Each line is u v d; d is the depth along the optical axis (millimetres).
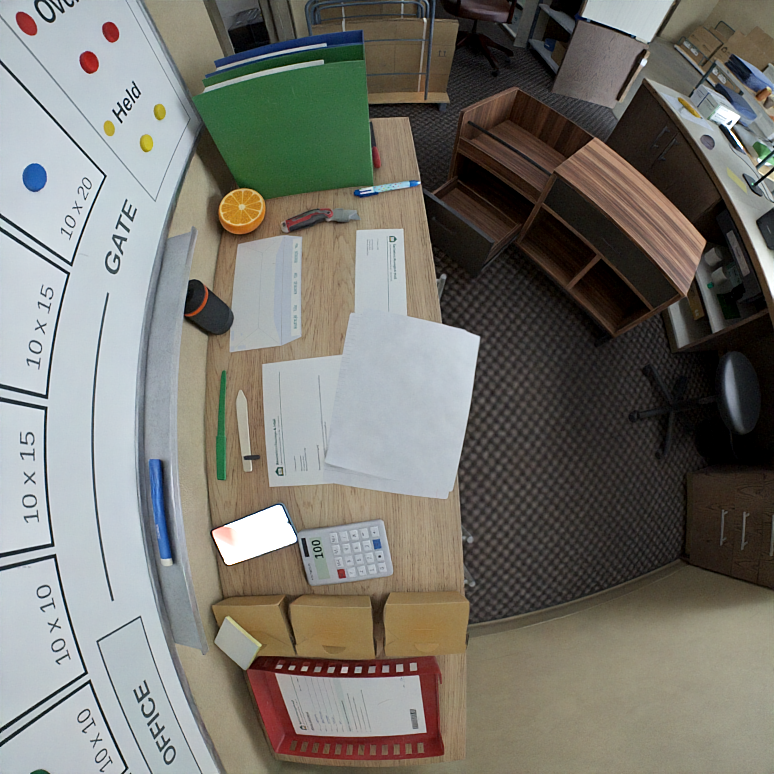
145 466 360
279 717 450
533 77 1874
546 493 1315
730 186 788
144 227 363
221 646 422
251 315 602
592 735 431
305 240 636
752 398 823
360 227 641
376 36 1167
